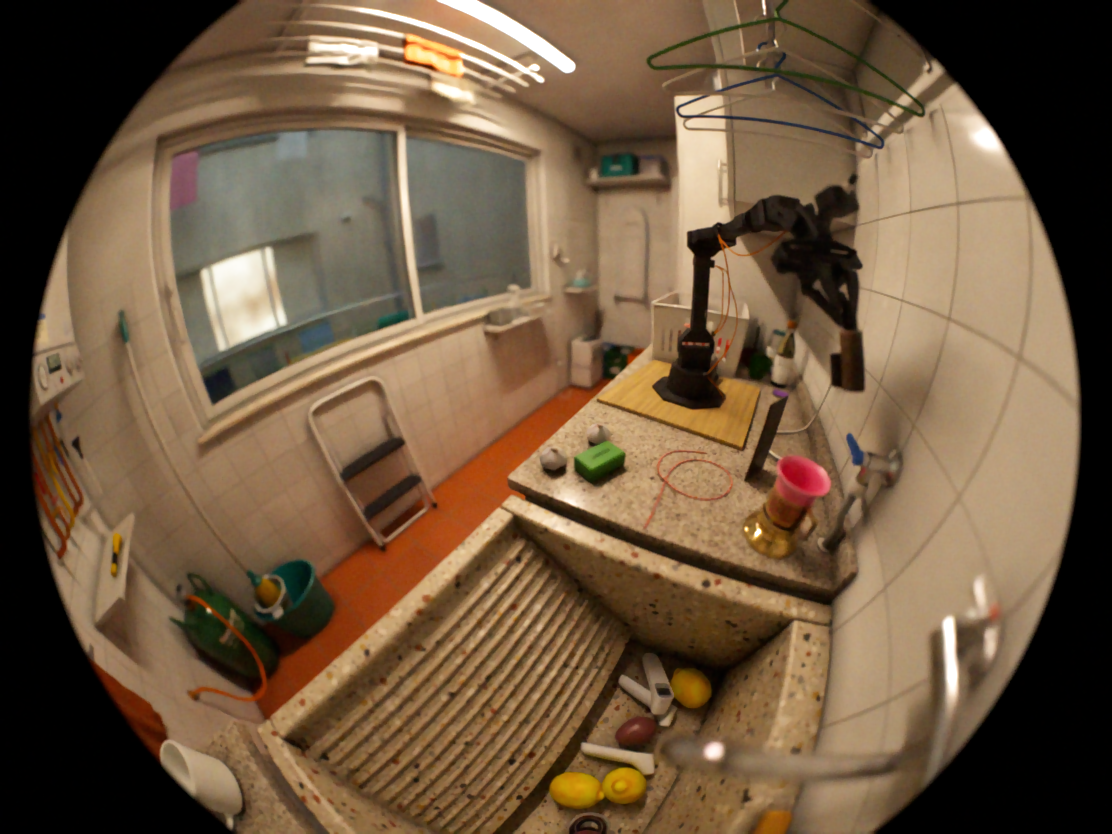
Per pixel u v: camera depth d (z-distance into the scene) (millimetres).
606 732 376
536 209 2018
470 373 1871
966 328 113
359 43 377
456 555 441
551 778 296
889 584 184
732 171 499
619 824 196
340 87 567
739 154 464
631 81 1079
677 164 2029
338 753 174
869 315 373
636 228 2502
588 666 434
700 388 767
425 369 1564
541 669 398
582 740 365
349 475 1199
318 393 1076
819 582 311
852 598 248
